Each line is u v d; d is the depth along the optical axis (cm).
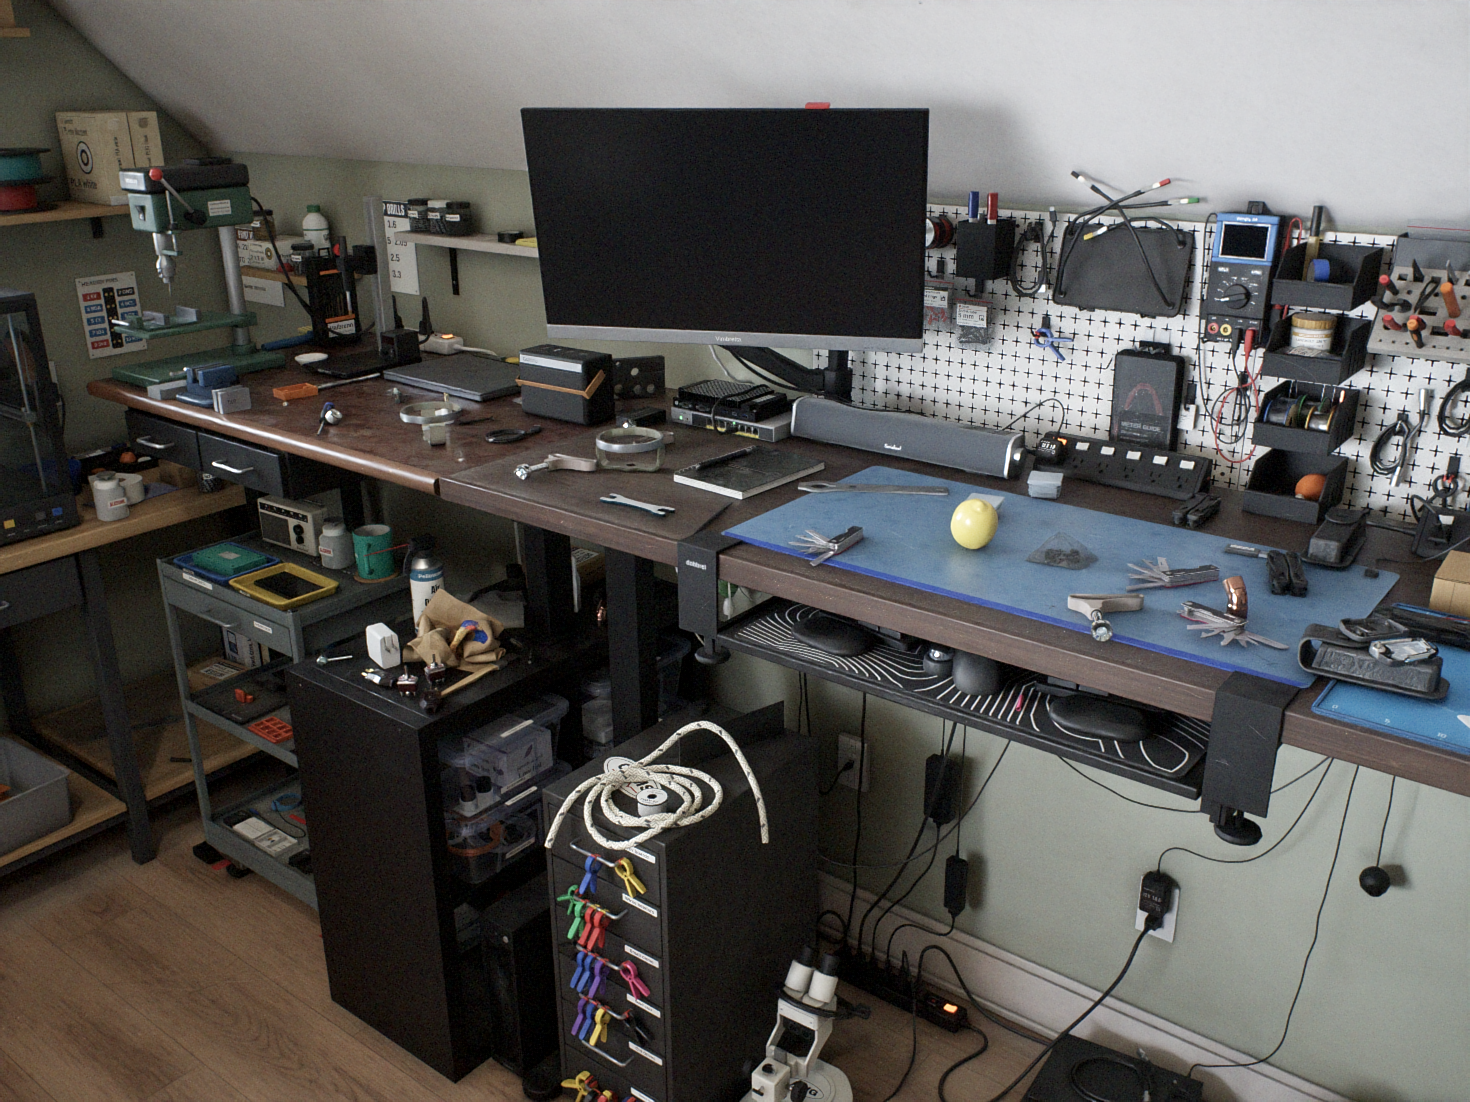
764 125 190.0
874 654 174.1
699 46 217.7
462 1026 248.4
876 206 192.2
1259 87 171.7
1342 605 159.5
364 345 310.5
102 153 314.8
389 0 248.1
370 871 247.2
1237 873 227.2
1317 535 171.8
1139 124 187.8
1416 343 171.3
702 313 207.1
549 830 225.7
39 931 295.1
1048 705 160.2
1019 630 153.9
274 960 285.0
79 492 313.7
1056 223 211.6
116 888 310.2
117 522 294.8
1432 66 156.8
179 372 262.6
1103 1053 242.1
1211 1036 239.9
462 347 298.6
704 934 222.2
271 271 330.4
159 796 319.7
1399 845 208.1
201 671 366.8
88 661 363.2
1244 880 226.7
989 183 215.7
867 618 165.2
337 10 260.0
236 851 300.9
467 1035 257.3
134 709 356.9
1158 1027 245.5
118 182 319.1
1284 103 172.2
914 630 161.2
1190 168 191.2
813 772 239.6
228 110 327.8
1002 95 195.3
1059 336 219.1
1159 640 150.5
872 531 185.4
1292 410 188.5
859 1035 261.9
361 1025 265.7
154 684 371.1
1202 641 150.1
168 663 382.7
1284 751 215.5
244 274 335.4
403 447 229.5
